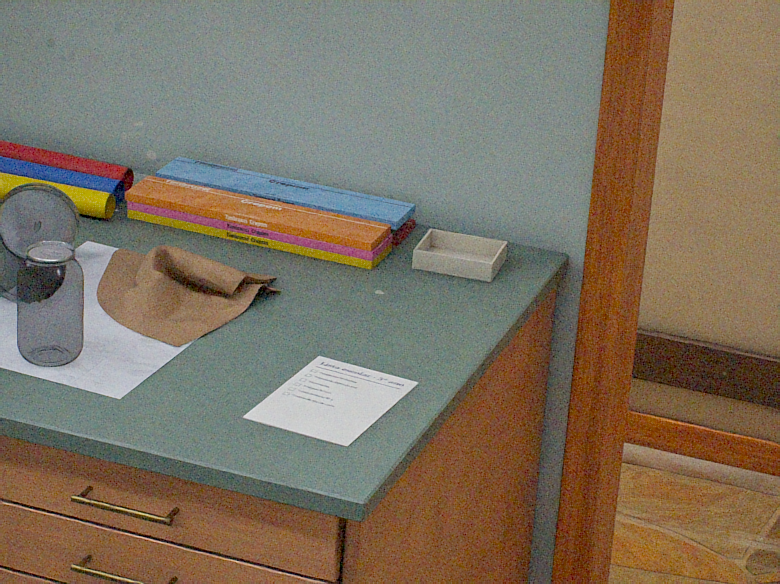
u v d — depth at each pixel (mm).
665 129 4715
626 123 3407
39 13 3709
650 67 3396
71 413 2941
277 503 2839
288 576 2874
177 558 2925
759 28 4567
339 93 3571
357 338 3192
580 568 3716
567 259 3501
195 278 3261
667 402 4941
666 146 4727
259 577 2890
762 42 4575
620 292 3513
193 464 2847
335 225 3444
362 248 3401
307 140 3621
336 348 3160
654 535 4645
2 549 3021
